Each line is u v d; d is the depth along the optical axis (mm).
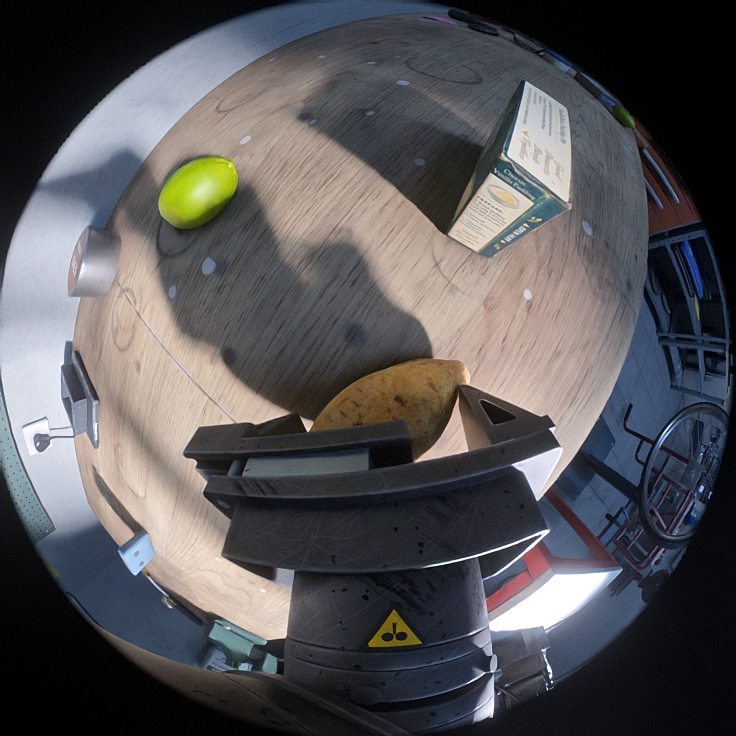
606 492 982
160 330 165
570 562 151
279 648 609
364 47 95
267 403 161
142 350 171
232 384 163
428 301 143
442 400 113
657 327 773
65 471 204
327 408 122
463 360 145
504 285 136
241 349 158
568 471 990
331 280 147
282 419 115
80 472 260
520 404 145
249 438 76
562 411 141
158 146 139
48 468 138
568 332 134
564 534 1057
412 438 106
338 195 139
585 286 126
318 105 125
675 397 771
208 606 249
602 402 135
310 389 157
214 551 198
